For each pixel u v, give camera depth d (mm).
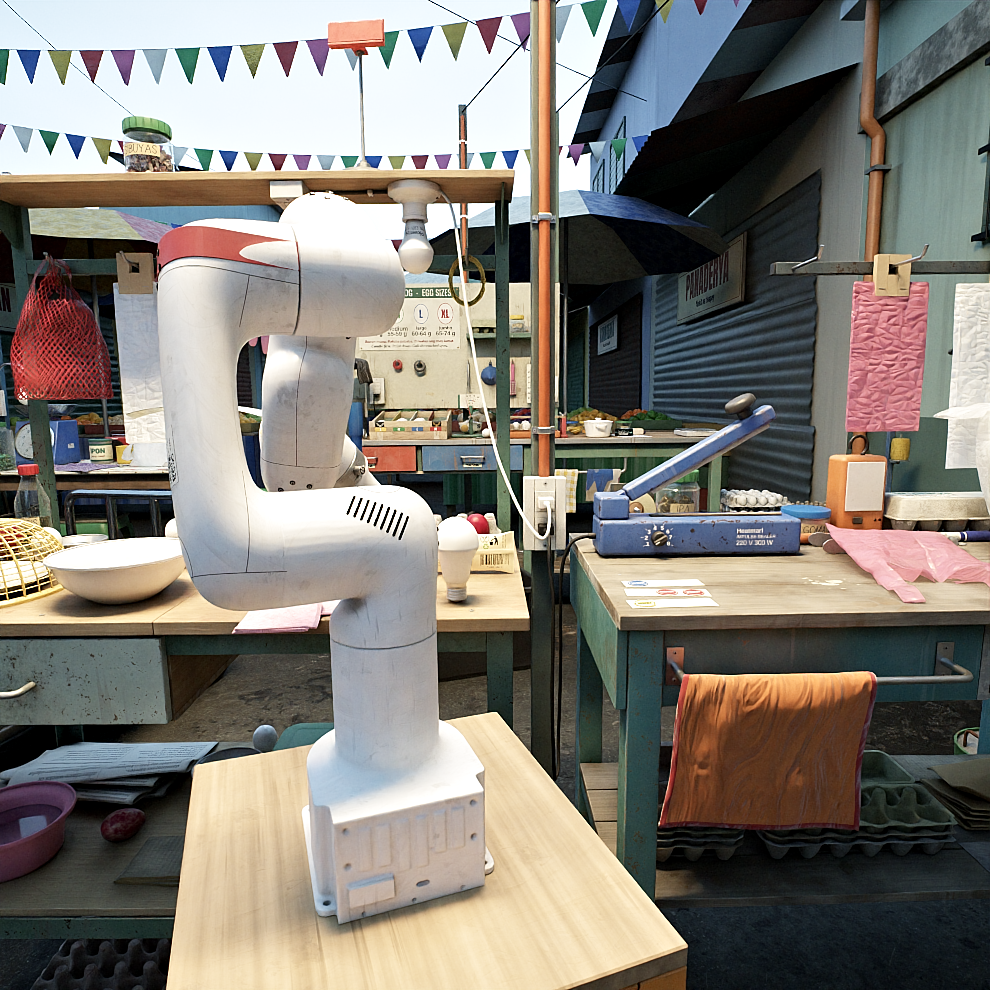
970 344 1159
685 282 6353
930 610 807
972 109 2687
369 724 476
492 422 5158
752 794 795
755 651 836
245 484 431
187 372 421
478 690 2310
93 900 883
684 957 424
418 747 489
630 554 1083
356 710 477
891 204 3248
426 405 3366
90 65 4102
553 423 1163
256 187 1093
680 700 778
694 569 1012
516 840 527
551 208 1110
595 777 1240
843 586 912
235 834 536
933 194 2938
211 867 498
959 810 1088
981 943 1209
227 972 405
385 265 494
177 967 408
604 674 911
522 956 416
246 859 507
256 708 2185
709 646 834
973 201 2694
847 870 985
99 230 4237
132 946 1119
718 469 2996
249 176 1054
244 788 600
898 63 3086
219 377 430
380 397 3322
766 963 1177
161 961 1115
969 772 1126
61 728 1279
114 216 4504
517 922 444
